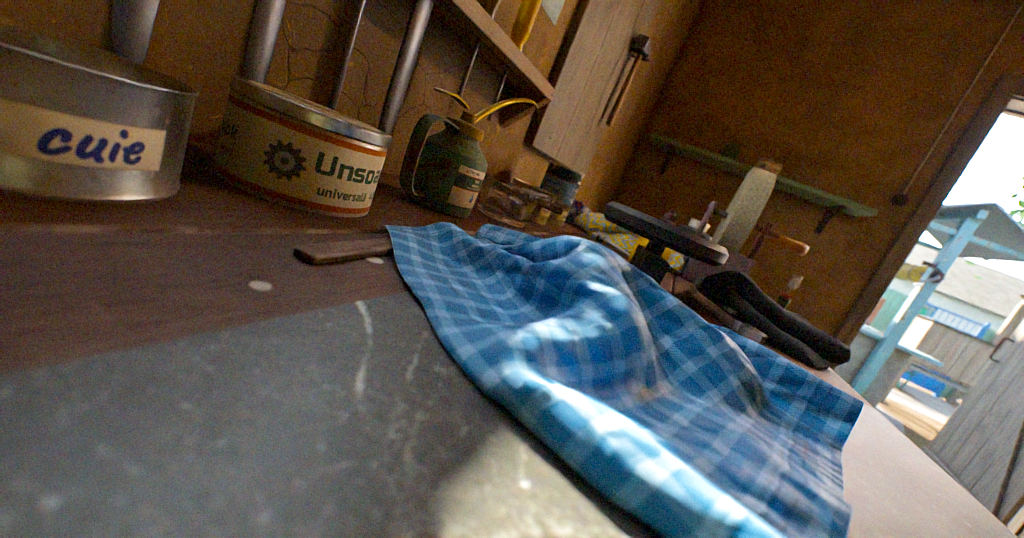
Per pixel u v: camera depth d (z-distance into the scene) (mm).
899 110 1687
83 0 264
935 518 188
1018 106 1584
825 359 480
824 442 214
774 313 476
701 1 1917
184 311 120
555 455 121
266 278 157
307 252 184
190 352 102
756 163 1803
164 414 84
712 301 535
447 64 590
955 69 1612
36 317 97
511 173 941
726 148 1825
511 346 148
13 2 241
